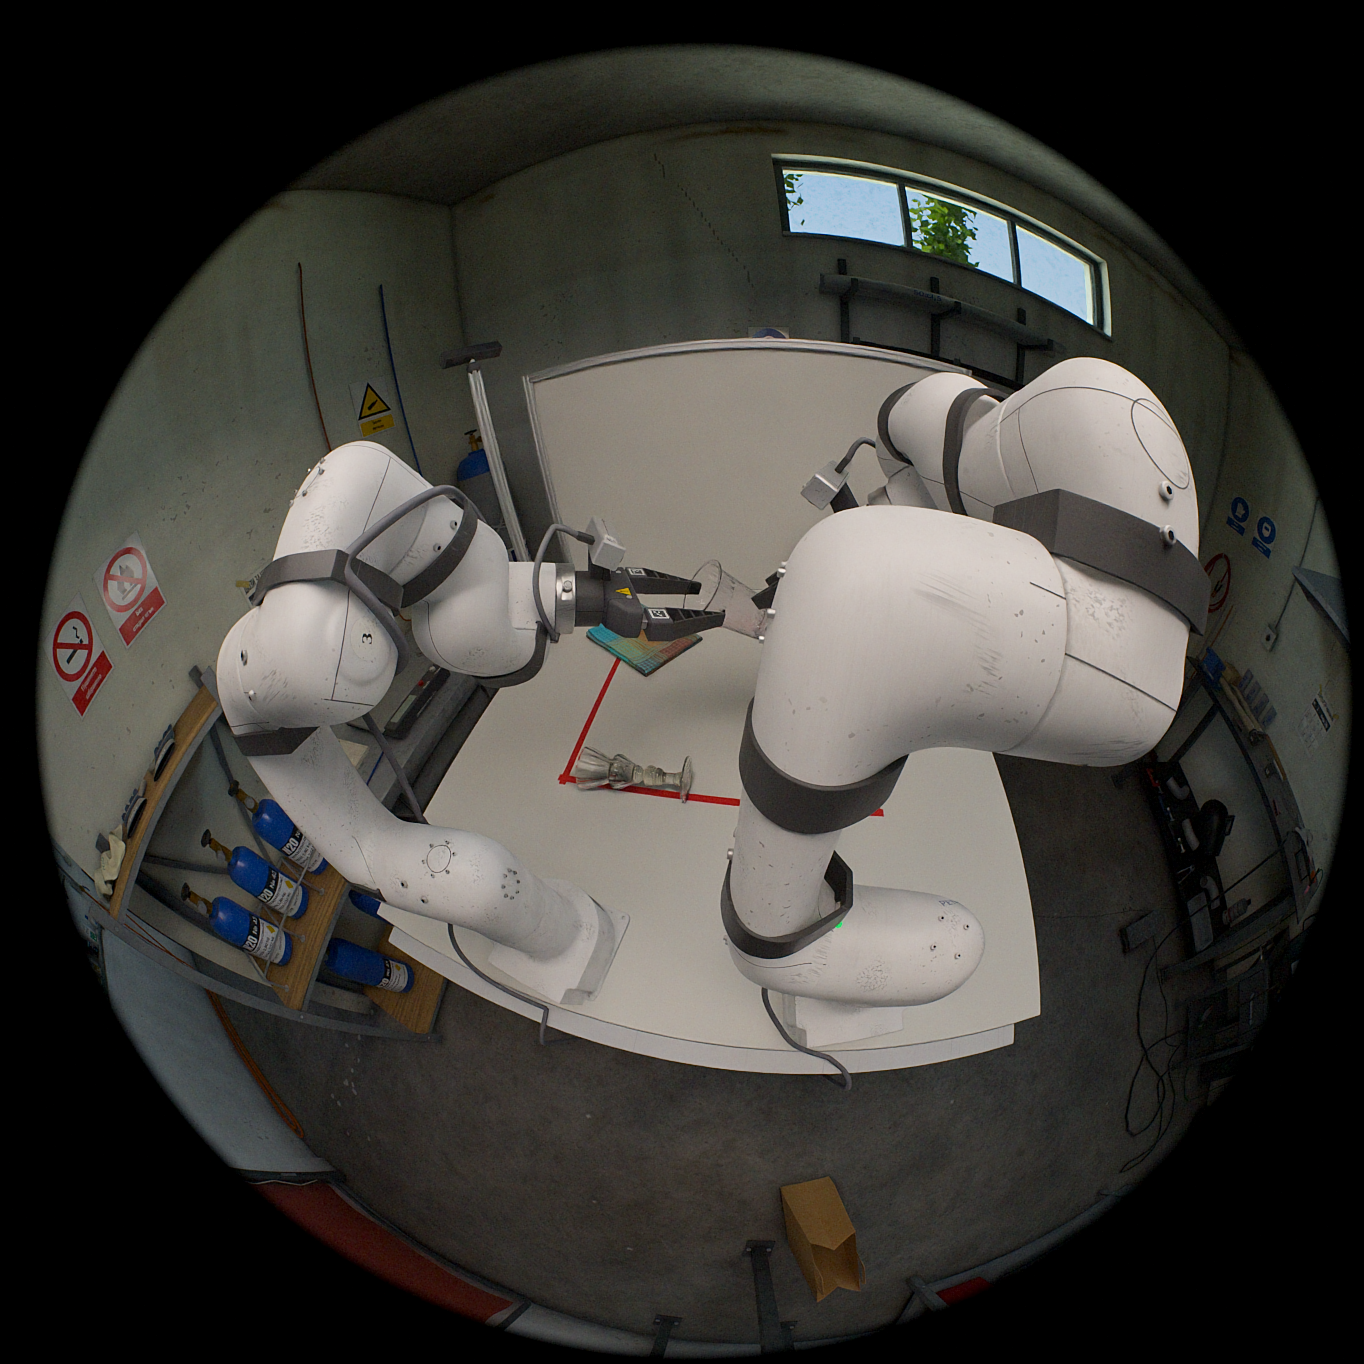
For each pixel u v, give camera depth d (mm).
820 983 164
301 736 143
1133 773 1219
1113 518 53
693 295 895
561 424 722
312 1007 712
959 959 147
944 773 540
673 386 637
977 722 87
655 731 660
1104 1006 520
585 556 993
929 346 841
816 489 278
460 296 825
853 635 88
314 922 530
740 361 576
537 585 318
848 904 165
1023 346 632
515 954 336
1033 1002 252
